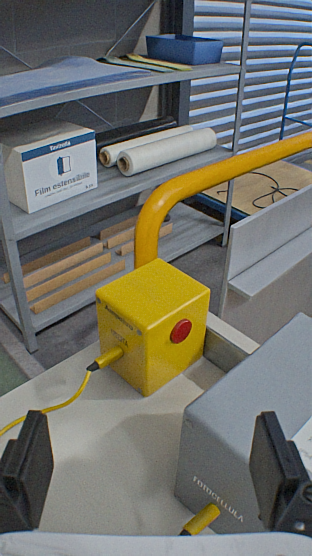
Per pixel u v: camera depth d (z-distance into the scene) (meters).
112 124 2.004
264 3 2.229
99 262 1.860
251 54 2.340
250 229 0.541
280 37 2.451
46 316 1.609
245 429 0.232
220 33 2.100
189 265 2.108
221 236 2.335
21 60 1.497
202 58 1.653
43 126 1.516
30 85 1.215
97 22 1.670
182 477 0.285
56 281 1.731
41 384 0.404
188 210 2.311
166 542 0.100
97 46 1.733
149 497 0.314
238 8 2.104
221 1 2.008
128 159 1.629
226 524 0.267
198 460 0.256
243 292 0.546
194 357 0.423
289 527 0.111
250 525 0.243
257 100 2.591
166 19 1.880
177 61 1.686
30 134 1.441
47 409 0.367
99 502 0.309
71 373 0.417
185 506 0.306
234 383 0.260
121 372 0.407
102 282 1.787
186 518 0.300
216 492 0.257
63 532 0.287
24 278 1.714
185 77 1.516
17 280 1.407
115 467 0.336
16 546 0.096
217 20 2.050
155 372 0.381
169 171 1.729
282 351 0.282
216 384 0.260
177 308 0.362
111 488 0.320
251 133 2.678
